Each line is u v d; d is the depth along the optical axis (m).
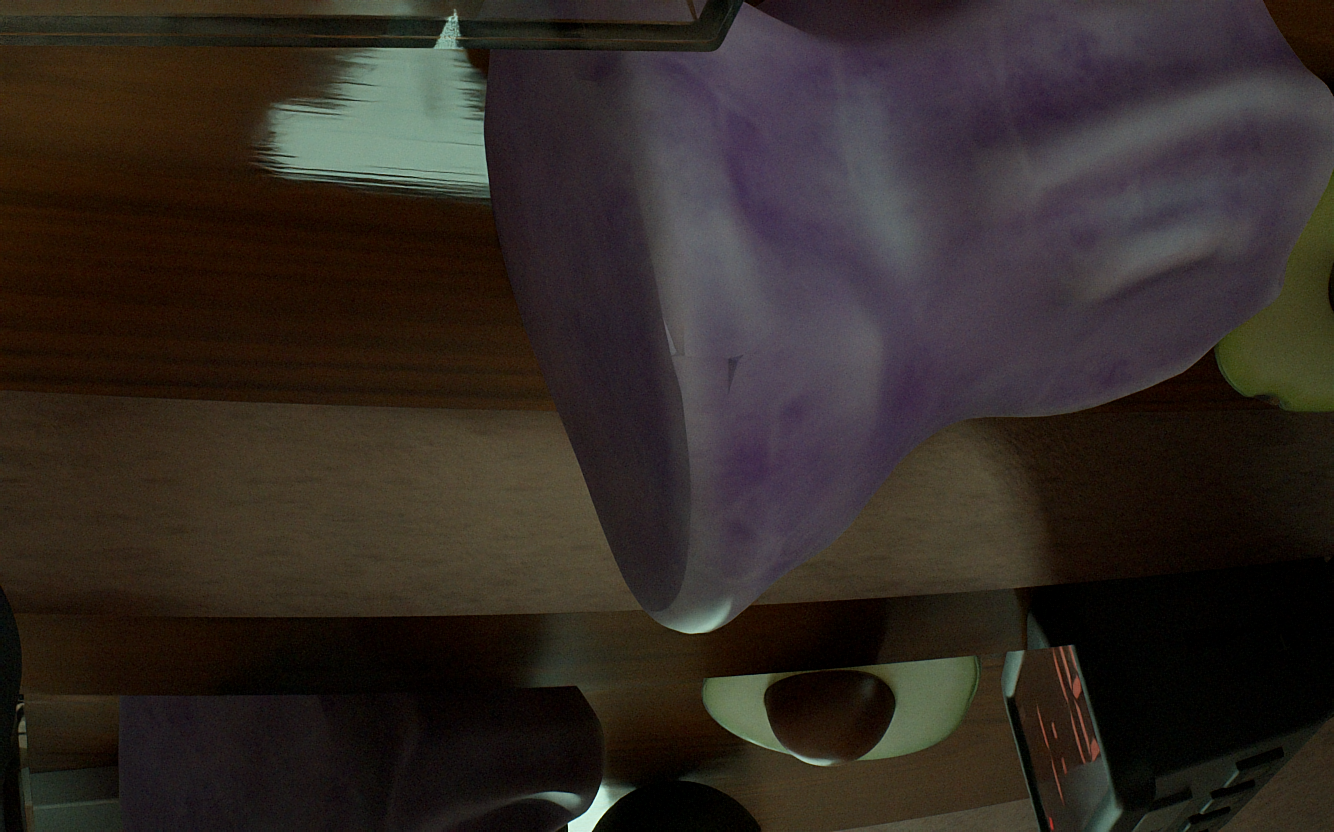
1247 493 0.491
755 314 0.203
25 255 0.301
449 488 0.396
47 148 0.277
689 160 0.203
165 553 0.361
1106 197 0.227
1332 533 0.496
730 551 0.218
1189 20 0.236
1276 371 0.351
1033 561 0.447
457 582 0.383
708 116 0.207
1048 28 0.233
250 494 0.377
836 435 0.213
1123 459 0.480
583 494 0.409
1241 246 0.234
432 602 0.378
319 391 0.359
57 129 0.273
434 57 0.275
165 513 0.366
